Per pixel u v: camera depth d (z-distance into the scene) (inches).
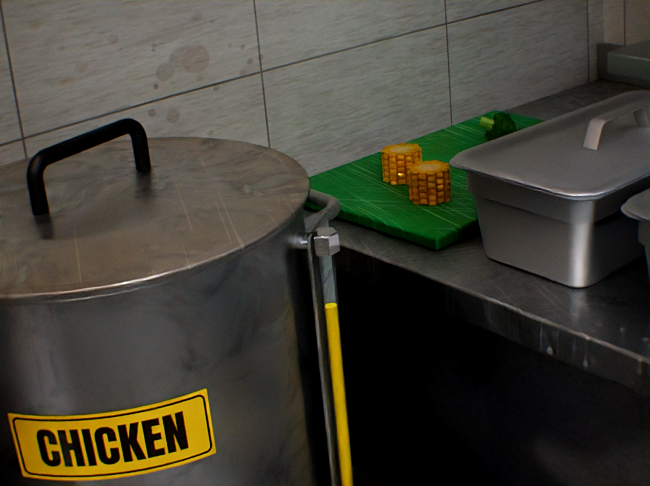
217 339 30.75
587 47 64.14
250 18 48.45
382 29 53.54
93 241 30.58
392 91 54.98
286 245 32.59
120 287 28.58
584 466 39.68
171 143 39.50
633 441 37.33
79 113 44.27
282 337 32.90
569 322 36.49
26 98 42.59
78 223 31.77
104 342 29.33
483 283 39.92
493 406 42.78
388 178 48.84
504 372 41.66
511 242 40.27
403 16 54.21
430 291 41.15
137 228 31.12
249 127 49.93
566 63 63.22
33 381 29.77
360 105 53.85
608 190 36.40
